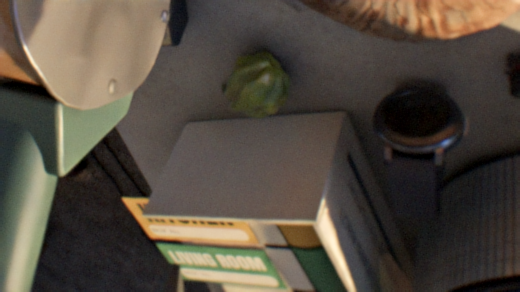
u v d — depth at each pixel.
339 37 0.348
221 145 0.406
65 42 0.247
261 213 0.342
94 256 2.437
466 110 0.344
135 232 2.171
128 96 0.316
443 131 0.305
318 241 0.372
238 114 0.423
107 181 2.030
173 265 0.198
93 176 2.046
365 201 0.383
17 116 0.266
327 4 0.322
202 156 0.406
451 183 0.367
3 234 0.256
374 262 0.381
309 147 0.366
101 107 0.290
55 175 0.266
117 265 2.399
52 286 2.833
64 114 0.260
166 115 0.455
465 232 0.327
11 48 0.240
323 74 0.370
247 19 0.368
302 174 0.351
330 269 0.384
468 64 0.325
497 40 0.309
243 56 0.367
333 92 0.376
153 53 0.330
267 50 0.376
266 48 0.376
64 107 0.259
